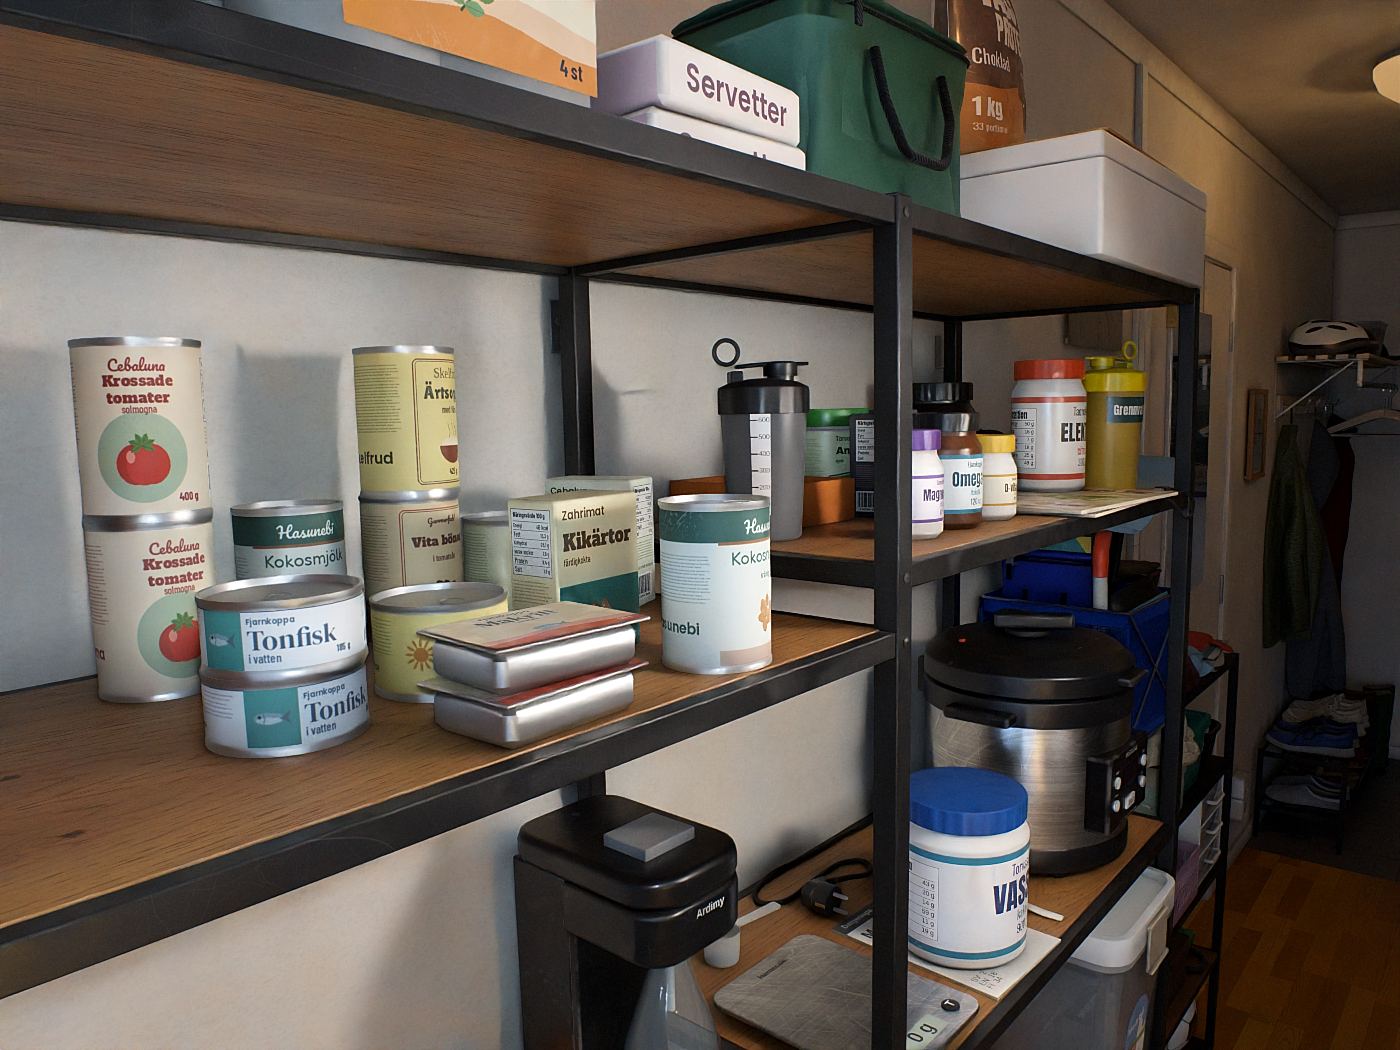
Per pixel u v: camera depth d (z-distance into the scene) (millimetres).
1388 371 4264
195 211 638
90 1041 682
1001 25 1128
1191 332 1302
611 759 521
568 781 499
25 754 495
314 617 492
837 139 839
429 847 896
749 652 638
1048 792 1213
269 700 486
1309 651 3942
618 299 1033
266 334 753
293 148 498
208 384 723
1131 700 1253
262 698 486
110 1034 693
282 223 688
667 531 639
